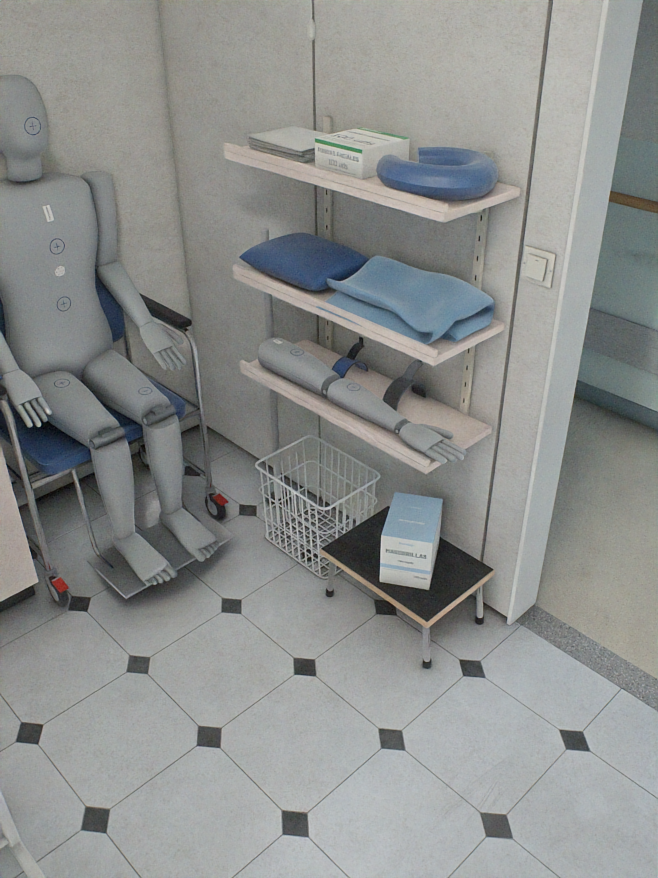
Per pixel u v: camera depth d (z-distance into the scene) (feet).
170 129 8.811
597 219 5.887
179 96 8.480
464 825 6.123
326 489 9.325
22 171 7.023
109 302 8.678
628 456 10.294
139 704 7.080
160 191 9.033
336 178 5.951
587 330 10.962
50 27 7.492
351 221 7.334
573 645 7.640
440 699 7.123
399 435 6.796
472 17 5.652
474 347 6.819
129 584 7.744
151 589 8.292
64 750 6.682
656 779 6.436
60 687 7.233
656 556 8.692
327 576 8.453
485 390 6.942
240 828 6.108
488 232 6.279
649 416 10.812
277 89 7.366
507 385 6.741
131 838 6.036
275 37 7.127
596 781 6.430
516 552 7.434
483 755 6.641
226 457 10.297
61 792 6.356
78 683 7.272
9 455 9.003
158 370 10.018
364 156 5.931
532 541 7.418
